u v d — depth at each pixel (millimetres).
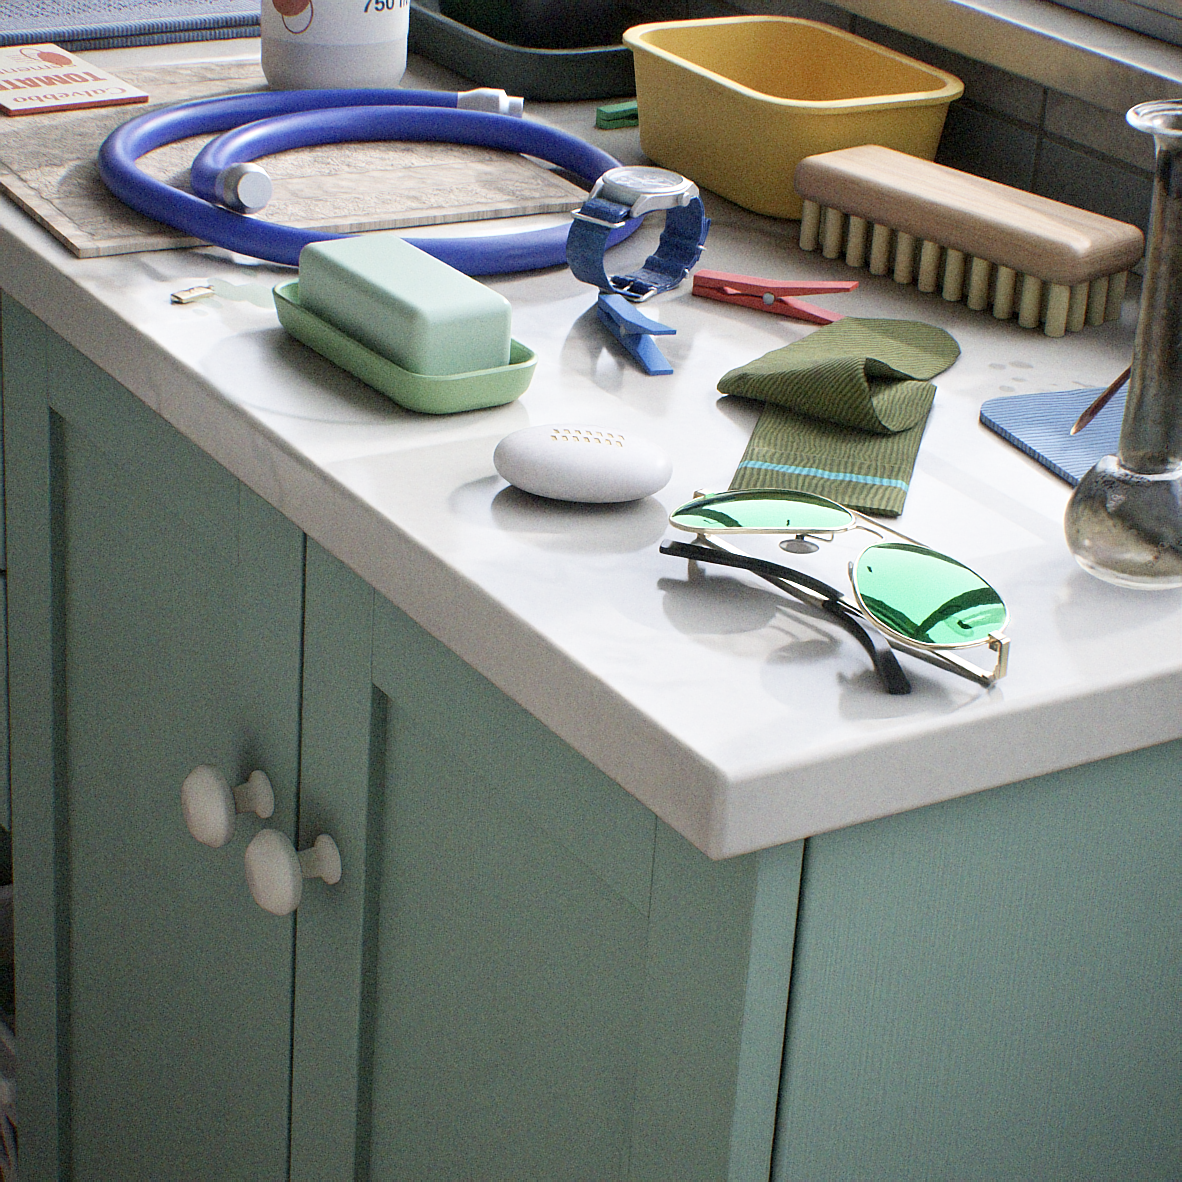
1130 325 1237
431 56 1567
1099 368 1183
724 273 1234
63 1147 1483
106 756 1350
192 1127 1334
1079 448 1087
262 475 1069
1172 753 957
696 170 1377
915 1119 956
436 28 1550
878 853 898
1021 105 1371
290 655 1137
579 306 1212
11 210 1281
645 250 1289
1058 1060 986
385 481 1022
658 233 1313
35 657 1386
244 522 1153
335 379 1113
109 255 1232
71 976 1442
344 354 1110
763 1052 907
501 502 1011
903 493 1037
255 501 1141
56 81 1450
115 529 1293
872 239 1291
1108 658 926
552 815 978
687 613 936
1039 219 1225
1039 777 925
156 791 1303
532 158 1412
